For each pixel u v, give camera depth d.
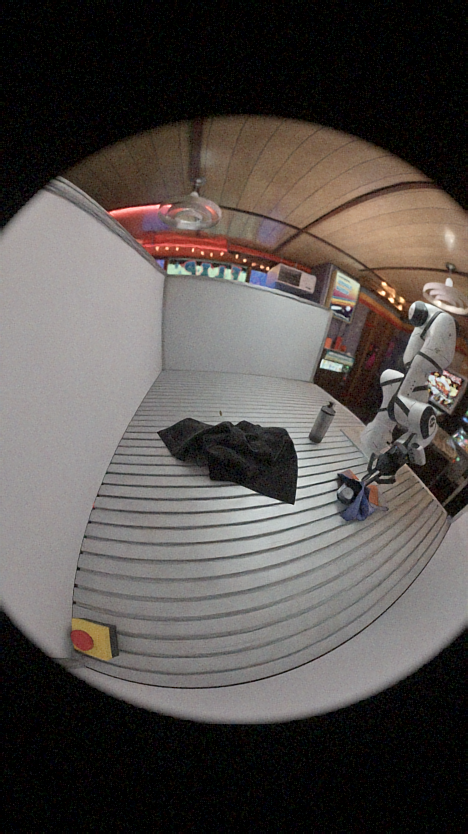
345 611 0.179
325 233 1.162
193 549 0.290
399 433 1.204
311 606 0.208
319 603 0.211
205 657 0.106
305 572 0.276
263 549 0.313
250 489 0.453
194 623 0.162
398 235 0.607
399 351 3.040
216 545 0.308
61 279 0.136
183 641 0.127
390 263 1.147
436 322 0.262
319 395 1.212
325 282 2.130
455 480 0.962
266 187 0.621
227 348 1.173
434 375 1.793
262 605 0.214
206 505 0.389
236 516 0.377
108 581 0.179
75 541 0.199
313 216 0.914
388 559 0.276
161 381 0.978
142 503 0.351
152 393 0.826
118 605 0.148
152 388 0.875
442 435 0.953
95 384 0.342
